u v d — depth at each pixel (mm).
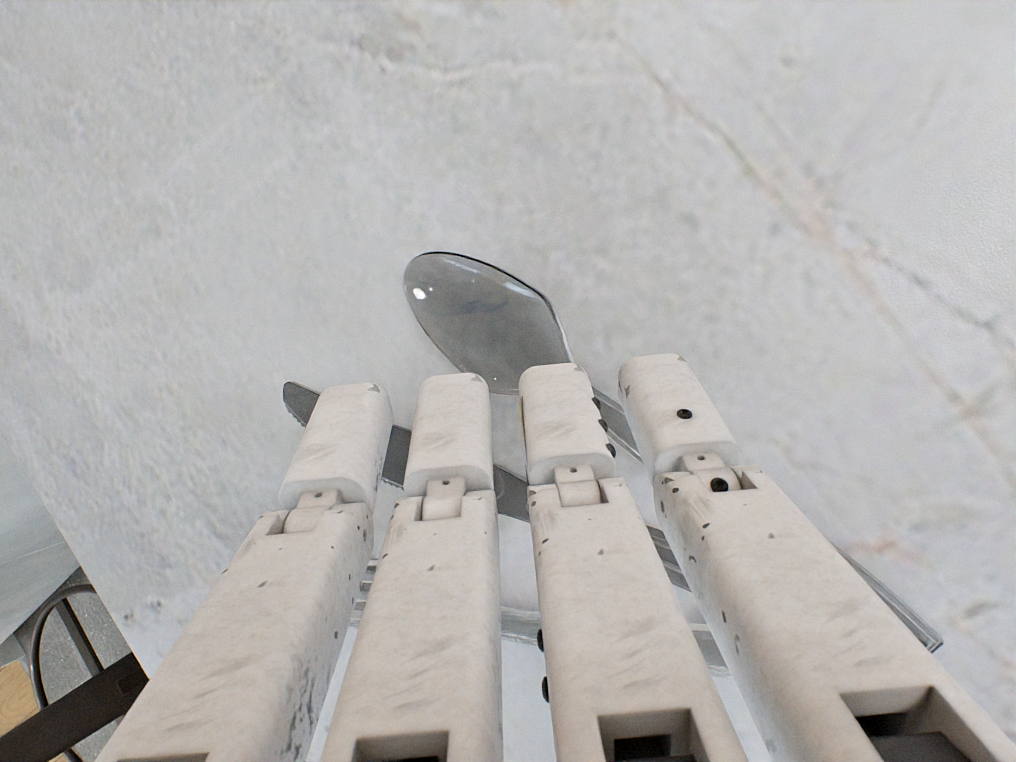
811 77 123
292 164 169
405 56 153
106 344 204
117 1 183
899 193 120
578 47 138
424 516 77
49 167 202
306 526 78
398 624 56
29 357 218
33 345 217
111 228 196
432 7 149
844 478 130
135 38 182
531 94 143
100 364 206
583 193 142
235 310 183
